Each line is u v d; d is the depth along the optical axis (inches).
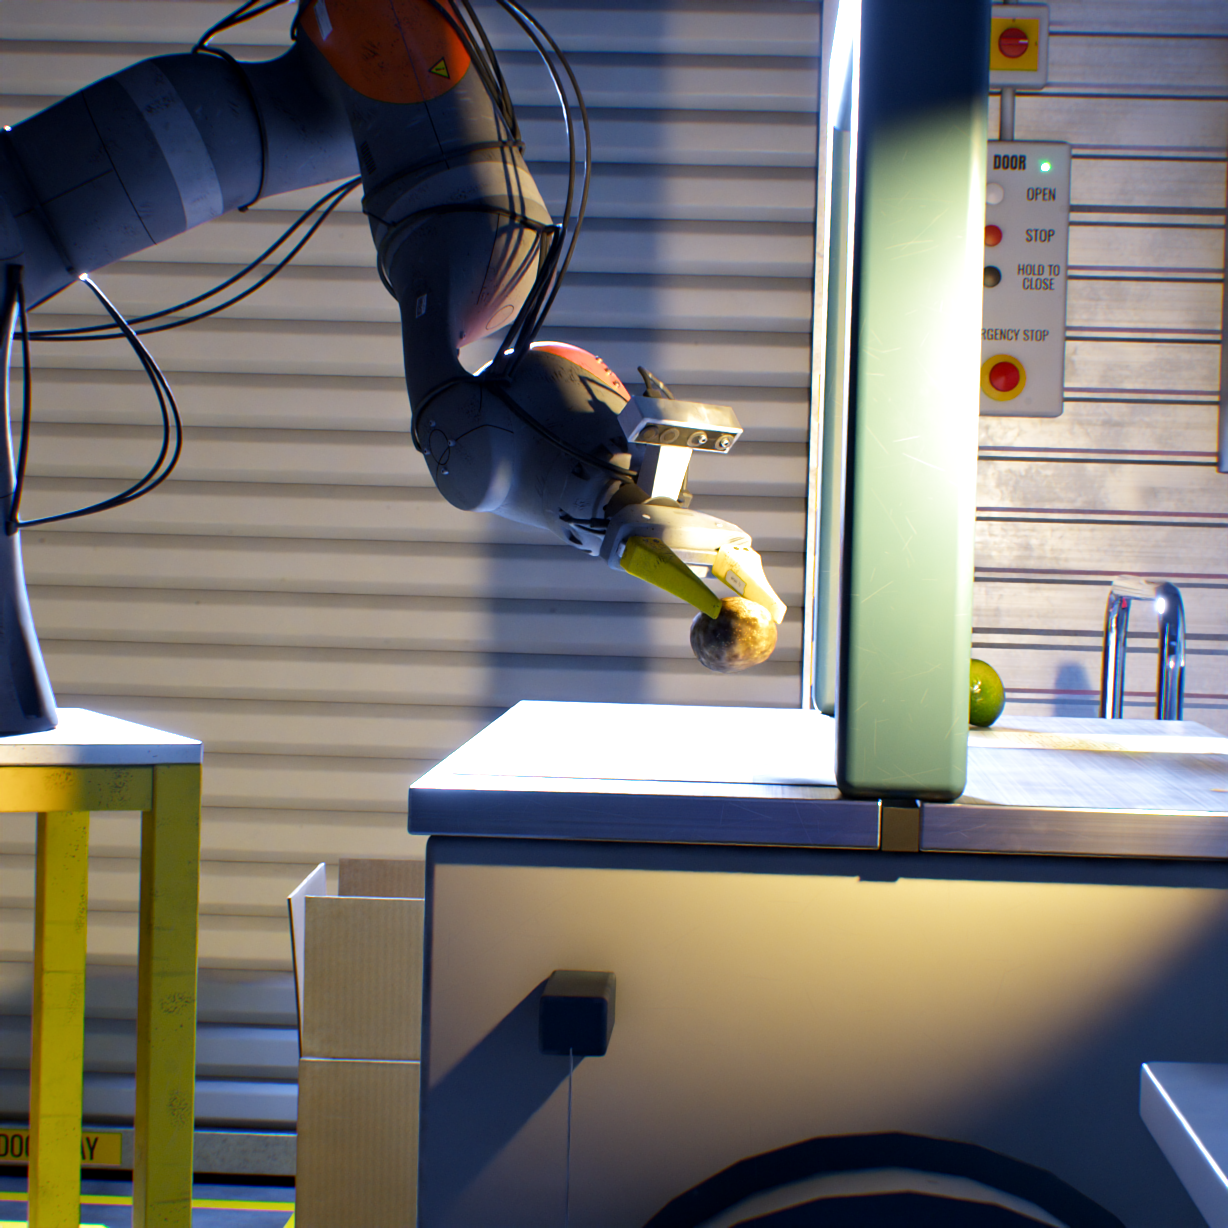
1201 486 176.70
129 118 97.30
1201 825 75.44
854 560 75.67
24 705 97.28
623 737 94.18
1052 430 176.98
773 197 174.77
